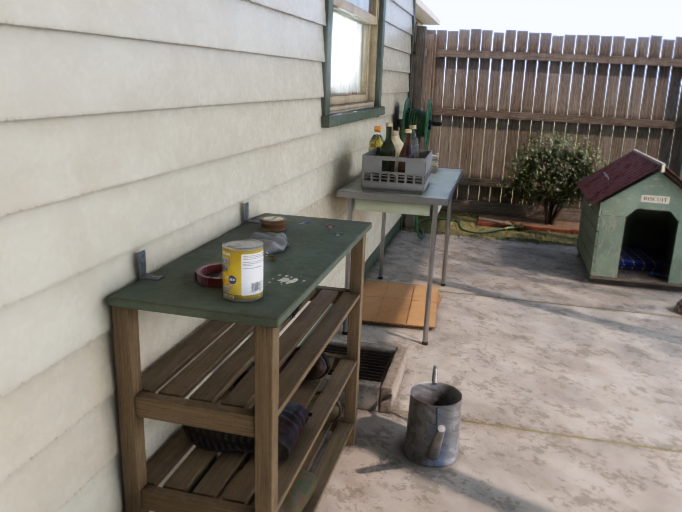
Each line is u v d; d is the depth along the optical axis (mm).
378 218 4490
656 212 4807
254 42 1985
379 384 2497
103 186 1286
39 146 1103
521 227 5723
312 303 2007
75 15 1148
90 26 1192
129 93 1347
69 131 1181
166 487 1473
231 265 1301
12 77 1019
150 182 1485
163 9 1450
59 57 1129
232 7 1821
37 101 1077
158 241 1550
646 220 4838
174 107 1534
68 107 1156
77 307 1252
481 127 6218
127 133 1367
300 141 2581
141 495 1453
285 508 1670
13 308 1084
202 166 1743
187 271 1510
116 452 1428
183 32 1543
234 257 1294
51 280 1157
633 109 5847
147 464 1581
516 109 6099
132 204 1413
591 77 5869
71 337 1234
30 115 1061
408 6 4879
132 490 1448
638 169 4159
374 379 2565
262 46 2051
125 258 1413
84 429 1317
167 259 1592
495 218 6117
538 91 6012
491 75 6080
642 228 4859
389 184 3014
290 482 1507
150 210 1487
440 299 3814
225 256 1307
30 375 1124
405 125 4695
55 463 1228
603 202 4105
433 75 6112
